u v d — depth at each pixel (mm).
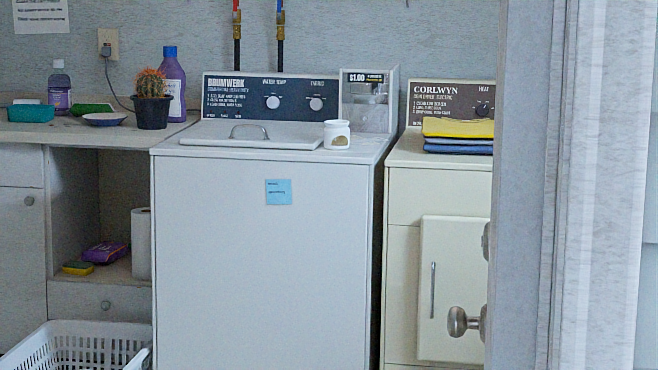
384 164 3552
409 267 3602
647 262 955
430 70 4317
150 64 4485
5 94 4583
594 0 903
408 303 3624
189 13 4423
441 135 3613
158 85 4105
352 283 3662
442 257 3544
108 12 4473
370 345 3718
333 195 3618
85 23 4496
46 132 4037
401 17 4297
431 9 4274
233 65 4434
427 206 3556
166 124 4148
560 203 949
